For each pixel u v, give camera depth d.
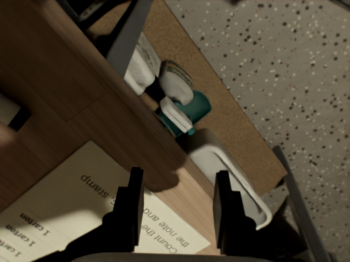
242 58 1.213
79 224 0.335
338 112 1.307
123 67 0.406
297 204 1.098
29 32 0.250
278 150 1.348
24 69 0.263
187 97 0.936
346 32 1.168
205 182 0.333
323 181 1.457
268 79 1.248
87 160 0.300
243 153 1.185
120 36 0.456
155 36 1.002
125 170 0.305
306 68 1.228
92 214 0.328
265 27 1.163
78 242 0.179
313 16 1.145
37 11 0.243
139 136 0.290
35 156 0.300
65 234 0.341
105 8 1.138
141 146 0.294
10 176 0.310
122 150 0.296
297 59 1.213
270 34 1.173
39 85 0.269
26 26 0.248
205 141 1.055
